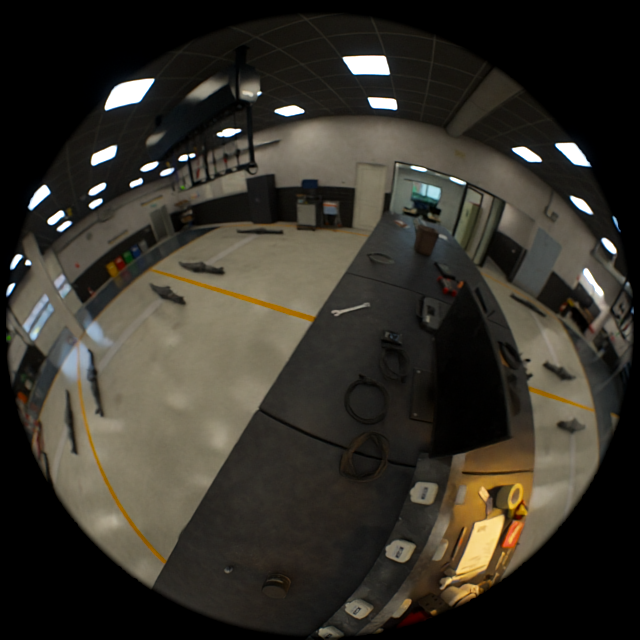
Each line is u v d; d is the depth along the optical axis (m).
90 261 3.106
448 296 1.086
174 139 0.969
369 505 0.349
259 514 0.321
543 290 2.739
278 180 4.794
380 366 0.703
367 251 1.535
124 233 4.544
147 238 6.063
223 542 0.208
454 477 0.300
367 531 0.279
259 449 0.488
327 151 3.599
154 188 4.903
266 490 0.387
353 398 0.628
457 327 0.499
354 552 0.220
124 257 4.901
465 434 0.277
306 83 1.034
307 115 2.591
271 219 5.617
